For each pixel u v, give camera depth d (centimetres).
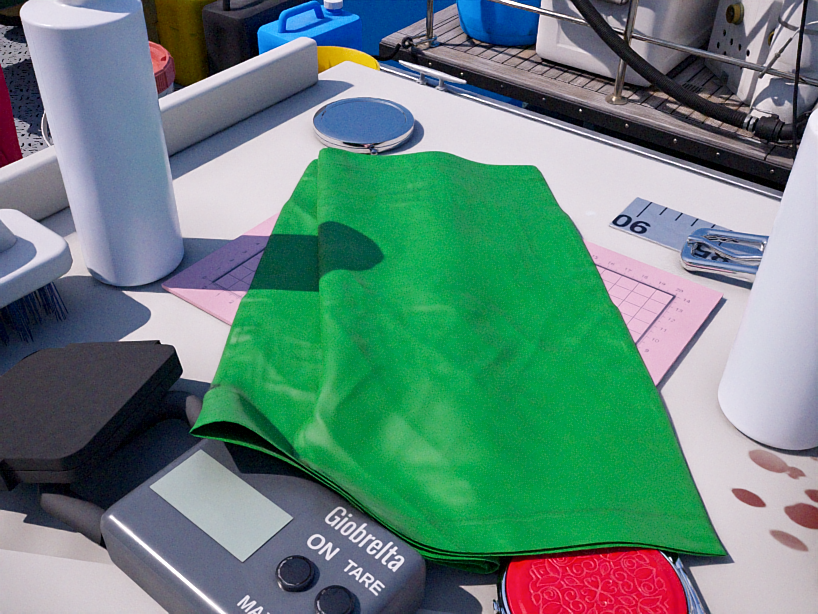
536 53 297.1
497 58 293.0
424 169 53.6
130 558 30.1
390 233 48.6
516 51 298.1
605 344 42.2
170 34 261.1
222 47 248.7
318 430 36.4
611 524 32.8
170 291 45.4
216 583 28.6
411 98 64.7
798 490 36.1
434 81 277.3
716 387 40.8
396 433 36.9
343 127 58.8
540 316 43.8
